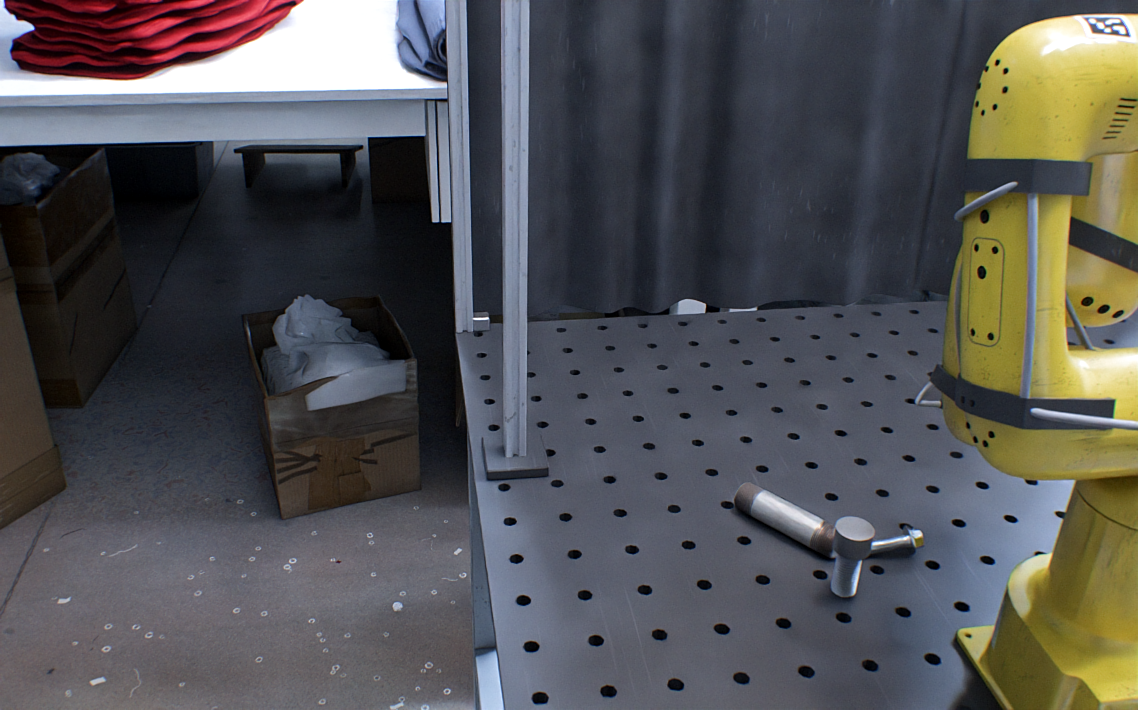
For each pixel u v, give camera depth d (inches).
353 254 125.14
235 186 145.13
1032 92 22.68
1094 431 23.77
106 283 98.95
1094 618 27.40
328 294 115.34
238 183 146.22
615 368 46.33
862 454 40.62
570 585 33.70
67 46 59.49
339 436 78.65
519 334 36.79
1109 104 22.59
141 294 114.52
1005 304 23.61
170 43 60.10
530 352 47.40
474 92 45.34
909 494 38.37
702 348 48.03
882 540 35.14
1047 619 28.43
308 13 76.42
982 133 23.90
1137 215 27.24
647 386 44.91
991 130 23.57
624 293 51.23
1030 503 38.01
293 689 65.34
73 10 58.42
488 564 34.54
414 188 139.85
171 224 132.48
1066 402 23.47
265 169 151.62
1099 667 26.97
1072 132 22.53
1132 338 49.66
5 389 75.90
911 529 36.79
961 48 48.06
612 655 31.03
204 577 74.32
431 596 73.00
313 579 74.33
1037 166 22.44
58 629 69.56
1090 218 27.23
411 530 79.37
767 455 40.44
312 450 78.43
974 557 35.28
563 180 48.50
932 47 47.18
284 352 82.66
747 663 30.84
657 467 39.60
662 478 39.43
